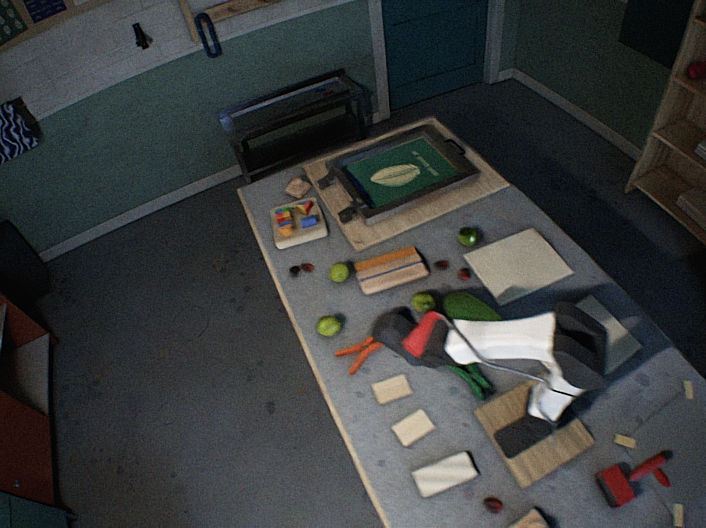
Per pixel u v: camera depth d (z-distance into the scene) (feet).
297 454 5.841
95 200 8.912
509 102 10.602
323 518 5.233
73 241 9.337
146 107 8.001
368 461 3.005
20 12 5.633
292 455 5.841
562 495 2.615
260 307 7.581
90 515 5.511
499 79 11.281
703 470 2.491
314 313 3.905
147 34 7.008
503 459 2.855
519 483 2.701
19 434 5.301
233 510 5.427
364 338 3.667
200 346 7.232
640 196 7.921
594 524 2.443
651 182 7.609
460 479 2.760
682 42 5.360
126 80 7.433
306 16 8.037
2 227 7.932
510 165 9.016
